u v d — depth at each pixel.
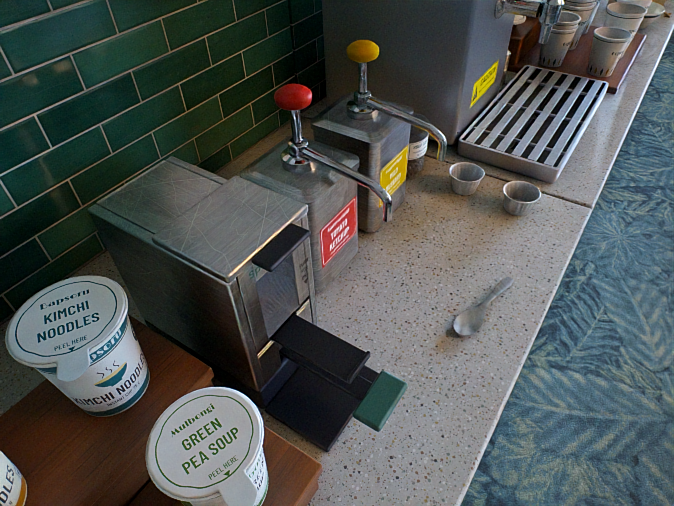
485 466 1.402
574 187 0.862
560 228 0.784
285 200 0.473
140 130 0.743
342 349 0.506
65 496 0.389
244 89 0.901
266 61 0.923
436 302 0.679
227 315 0.449
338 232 0.662
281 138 1.005
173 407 0.399
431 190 0.865
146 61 0.708
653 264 1.964
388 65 0.911
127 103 0.707
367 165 0.693
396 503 0.491
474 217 0.809
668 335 1.714
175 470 0.362
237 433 0.382
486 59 0.911
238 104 0.903
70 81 0.626
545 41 0.845
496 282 0.703
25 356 0.360
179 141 0.816
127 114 0.714
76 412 0.442
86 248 0.741
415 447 0.532
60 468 0.405
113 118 0.697
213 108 0.854
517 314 0.660
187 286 0.461
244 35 0.851
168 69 0.745
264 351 0.511
